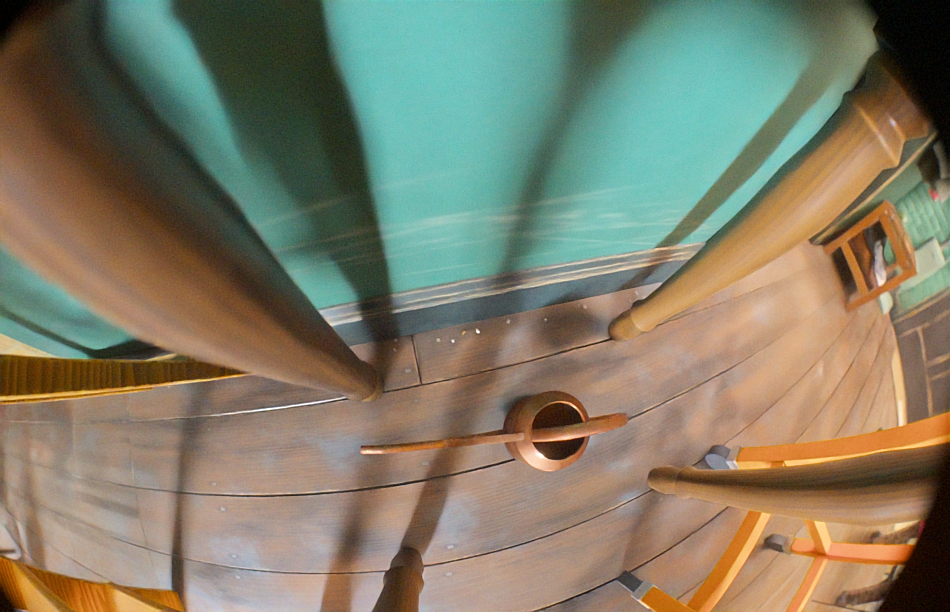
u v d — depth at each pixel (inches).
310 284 12.67
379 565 15.19
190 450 16.89
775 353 20.29
